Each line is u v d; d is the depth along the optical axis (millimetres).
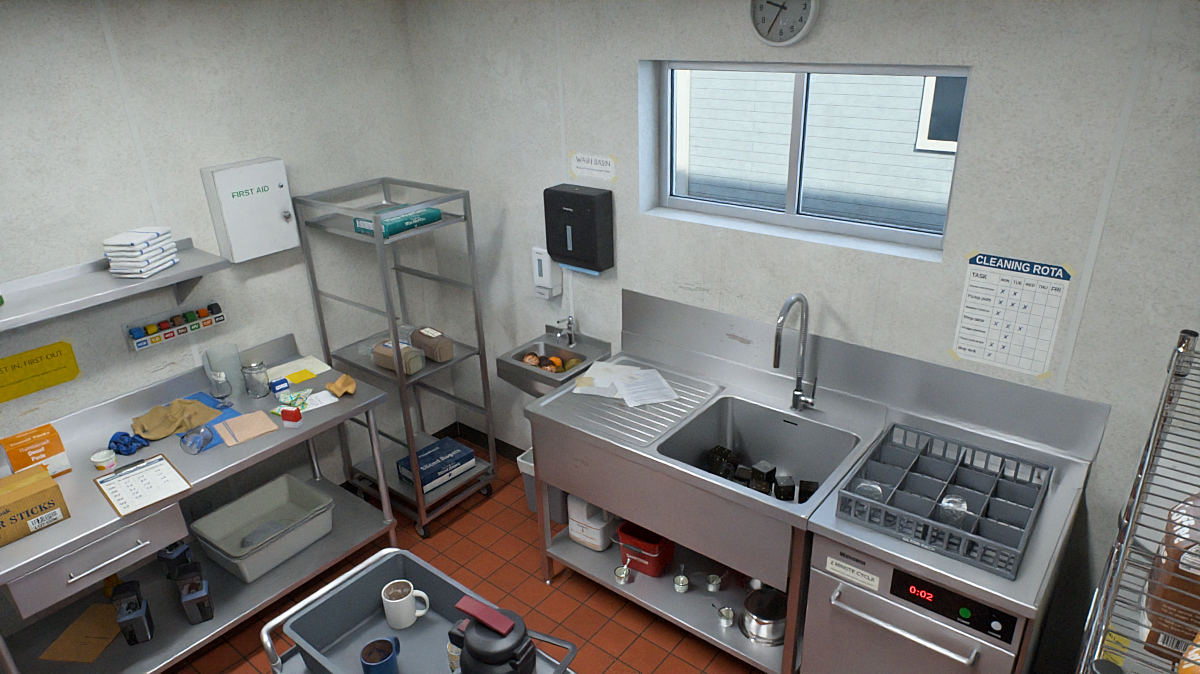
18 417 2770
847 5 2368
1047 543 2179
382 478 3320
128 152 2847
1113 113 2038
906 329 2603
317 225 3331
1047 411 2400
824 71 2621
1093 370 2280
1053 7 2042
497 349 4065
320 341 3684
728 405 3060
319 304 3544
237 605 2969
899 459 2525
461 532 3739
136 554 2518
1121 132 2039
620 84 2998
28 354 2747
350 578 2103
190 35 2919
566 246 3304
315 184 3470
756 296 2935
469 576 3448
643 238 3187
